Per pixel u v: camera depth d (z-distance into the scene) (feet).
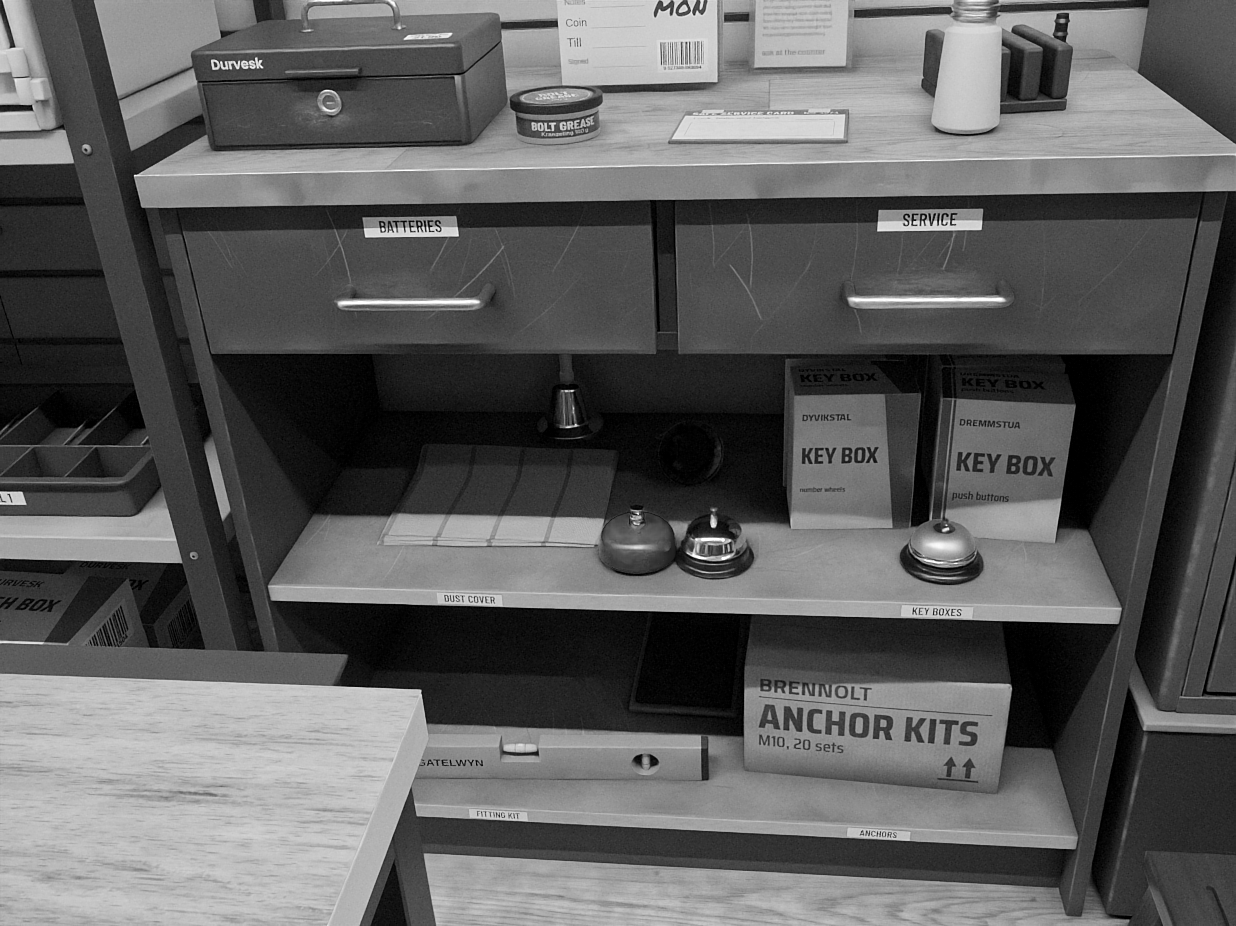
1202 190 3.072
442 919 4.600
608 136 3.525
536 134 3.461
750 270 3.374
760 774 4.654
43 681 2.074
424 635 5.563
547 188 3.270
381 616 5.421
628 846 4.743
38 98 3.260
